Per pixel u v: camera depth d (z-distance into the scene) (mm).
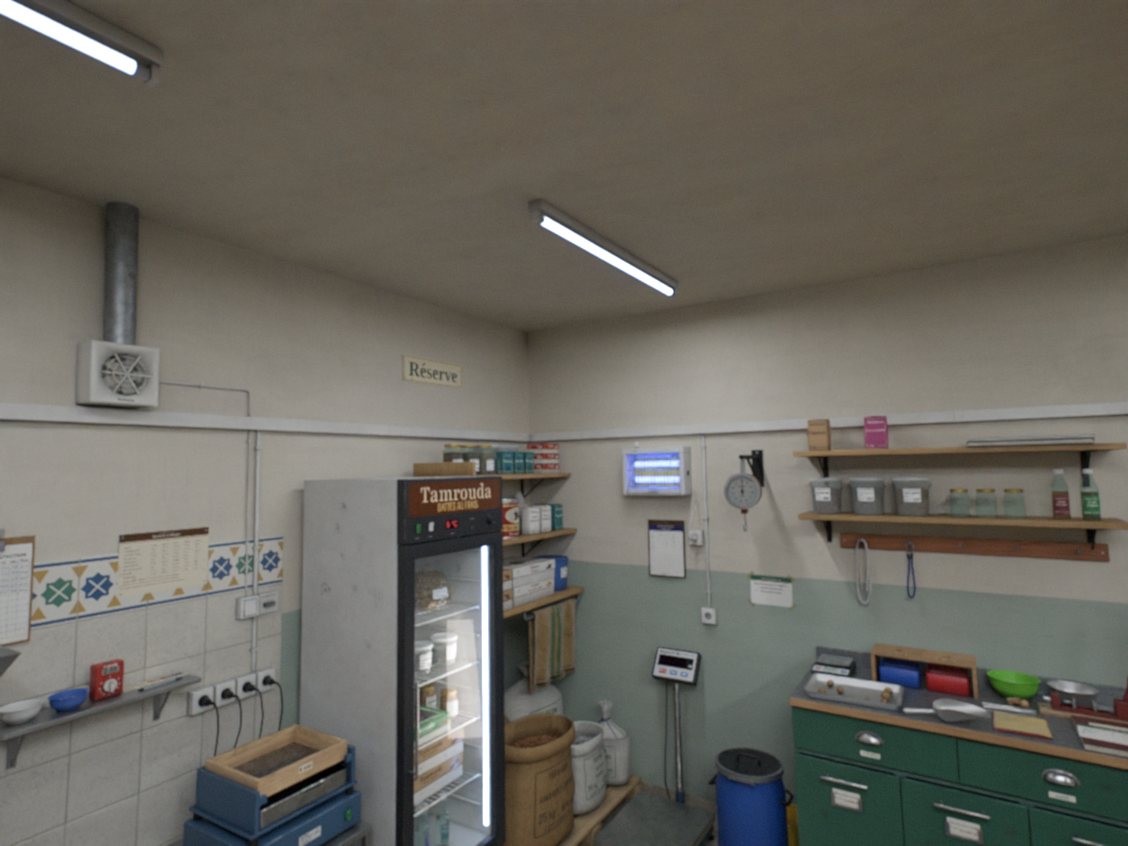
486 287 3239
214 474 2475
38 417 1999
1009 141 1880
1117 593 2640
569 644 3782
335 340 2982
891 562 3072
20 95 1576
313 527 2690
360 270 2933
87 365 2071
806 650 3256
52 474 2050
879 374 3142
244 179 2017
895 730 2531
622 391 3896
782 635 3321
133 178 2007
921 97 1640
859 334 3200
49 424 2051
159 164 1918
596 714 3874
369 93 1570
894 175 2076
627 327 3900
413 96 1585
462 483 2689
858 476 3167
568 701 3983
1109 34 1428
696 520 3599
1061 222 2530
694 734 3543
